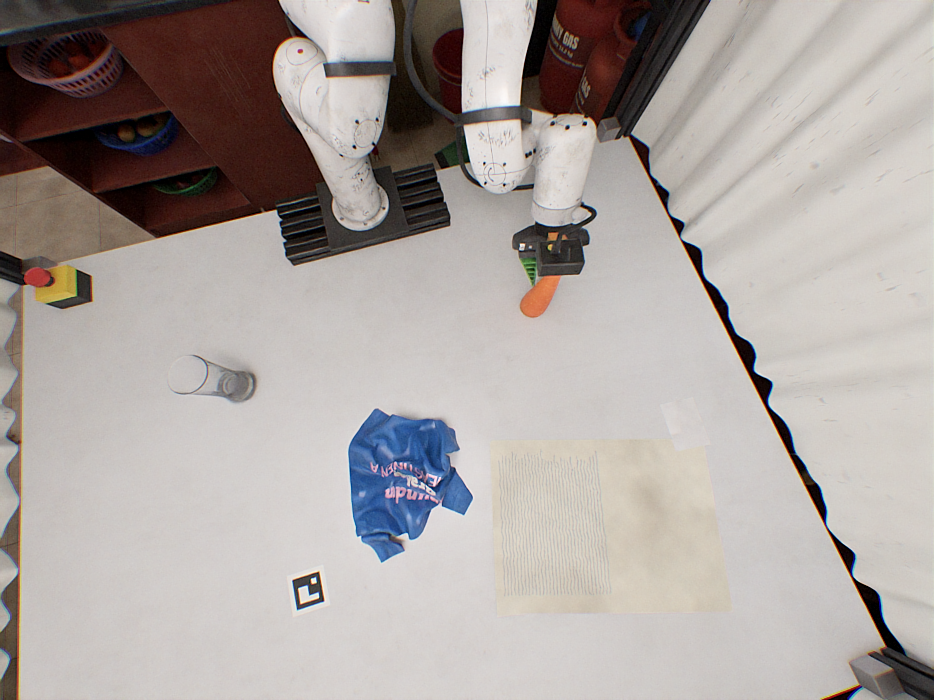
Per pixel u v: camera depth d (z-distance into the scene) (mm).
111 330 735
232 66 1014
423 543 635
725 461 670
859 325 537
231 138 1217
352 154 491
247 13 911
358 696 579
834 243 535
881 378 519
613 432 683
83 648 596
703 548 632
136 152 1292
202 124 1145
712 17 609
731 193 647
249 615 608
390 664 590
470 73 388
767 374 696
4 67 1081
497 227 794
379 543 620
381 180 771
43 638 599
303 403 697
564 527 641
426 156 1732
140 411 694
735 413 692
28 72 1037
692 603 611
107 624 604
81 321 740
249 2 892
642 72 716
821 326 590
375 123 474
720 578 620
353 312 744
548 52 1569
